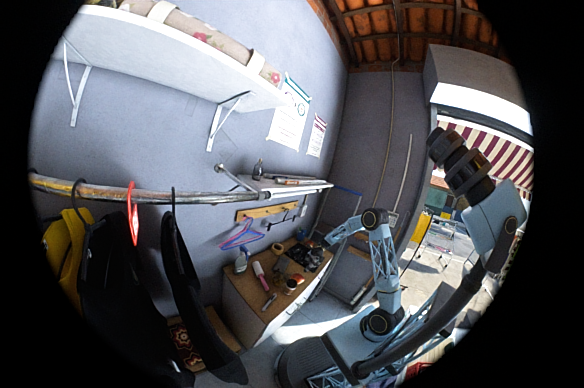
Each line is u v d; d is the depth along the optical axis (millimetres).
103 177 194
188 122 392
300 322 749
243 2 345
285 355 324
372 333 188
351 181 1313
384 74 1098
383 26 682
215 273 591
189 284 120
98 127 162
